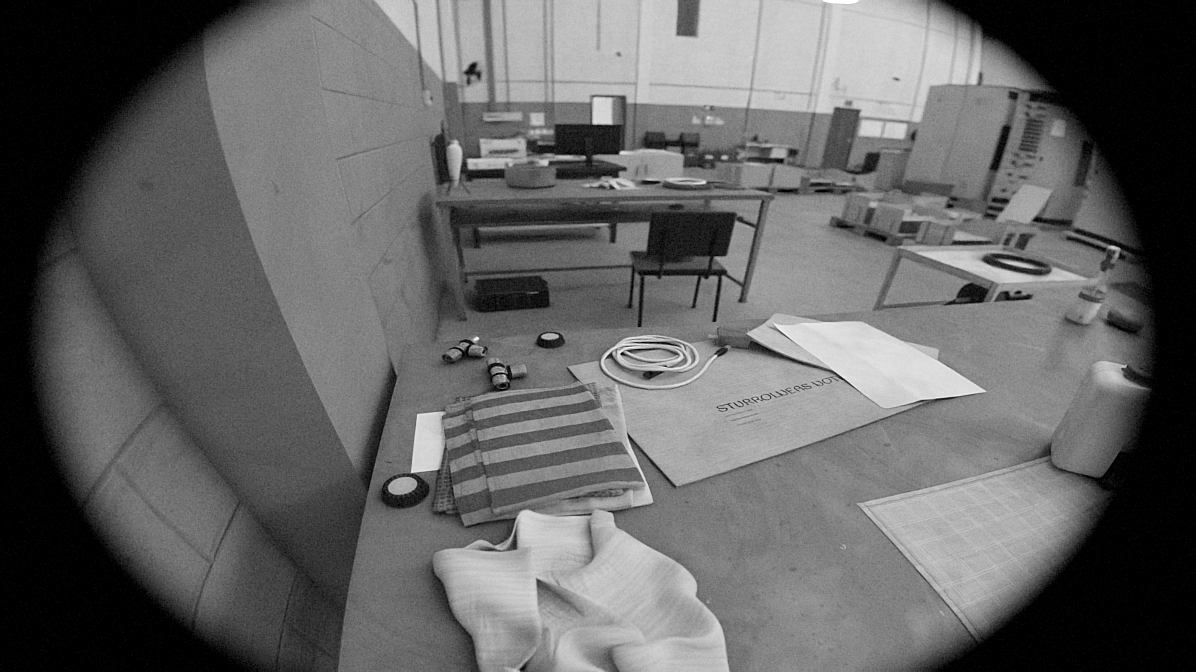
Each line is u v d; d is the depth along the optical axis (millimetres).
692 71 10679
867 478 514
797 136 12155
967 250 1780
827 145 12475
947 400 661
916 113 12273
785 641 337
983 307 1018
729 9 9882
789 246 4358
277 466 498
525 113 10632
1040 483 487
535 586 367
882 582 384
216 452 470
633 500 481
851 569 400
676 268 2331
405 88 2218
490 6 9028
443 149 3307
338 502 552
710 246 2197
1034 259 1700
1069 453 483
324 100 983
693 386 692
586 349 807
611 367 742
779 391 681
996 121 6001
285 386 438
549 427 570
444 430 586
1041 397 663
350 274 607
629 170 4945
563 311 2833
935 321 937
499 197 2341
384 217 1560
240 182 332
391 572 397
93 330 335
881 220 4607
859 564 405
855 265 3823
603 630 323
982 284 1385
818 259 3963
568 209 2967
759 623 354
